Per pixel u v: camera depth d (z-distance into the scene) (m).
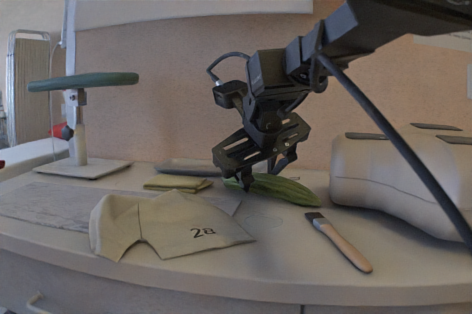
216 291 0.338
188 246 0.384
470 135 0.500
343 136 0.517
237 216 0.491
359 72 0.718
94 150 0.870
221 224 0.448
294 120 0.530
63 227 0.420
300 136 0.511
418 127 0.547
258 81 0.329
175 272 0.342
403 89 0.708
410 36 0.680
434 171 0.368
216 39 0.757
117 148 0.856
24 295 0.436
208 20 0.751
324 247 0.393
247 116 0.464
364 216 0.487
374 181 0.460
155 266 0.346
